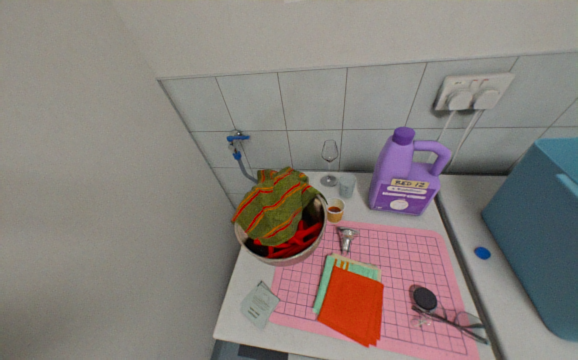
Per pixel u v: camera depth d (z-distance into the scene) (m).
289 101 0.642
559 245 0.377
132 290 0.594
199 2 0.486
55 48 0.412
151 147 0.640
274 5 0.470
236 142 0.743
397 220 0.605
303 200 0.595
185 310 0.822
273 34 0.514
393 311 0.455
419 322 0.422
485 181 0.663
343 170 0.839
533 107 0.553
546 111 0.556
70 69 0.437
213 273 1.016
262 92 0.632
